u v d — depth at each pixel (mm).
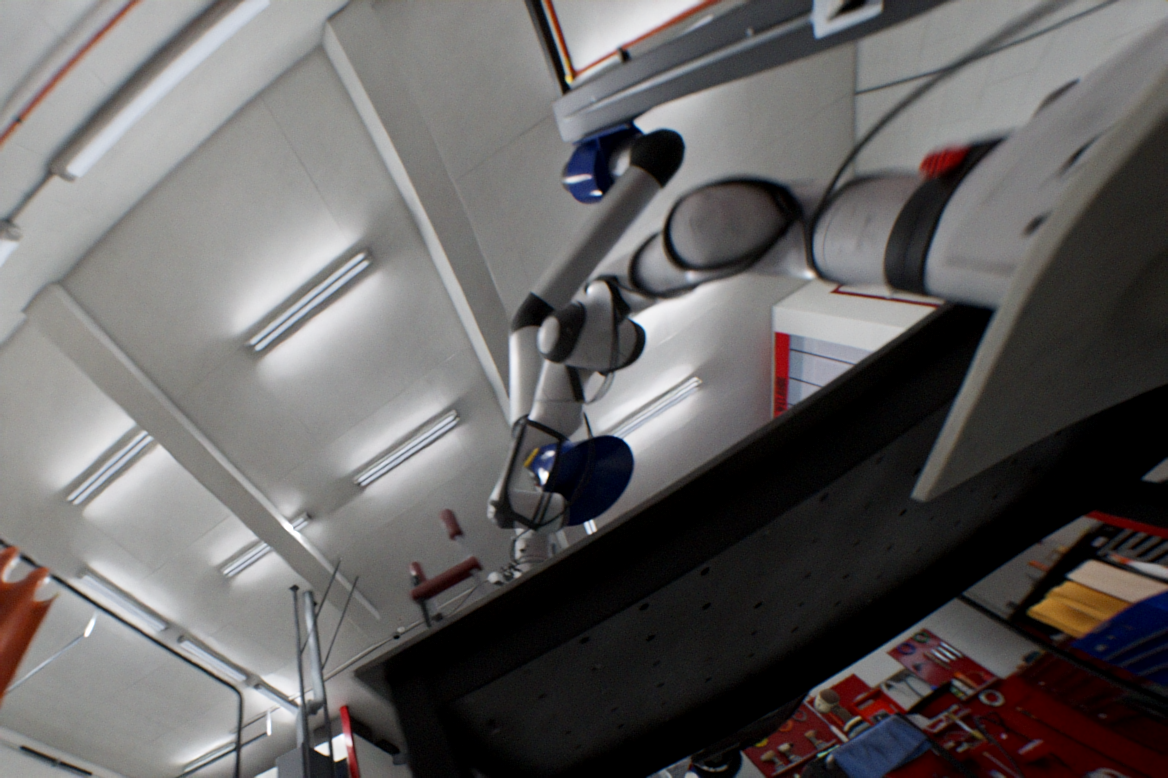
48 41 995
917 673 4028
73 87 1252
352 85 2374
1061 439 546
